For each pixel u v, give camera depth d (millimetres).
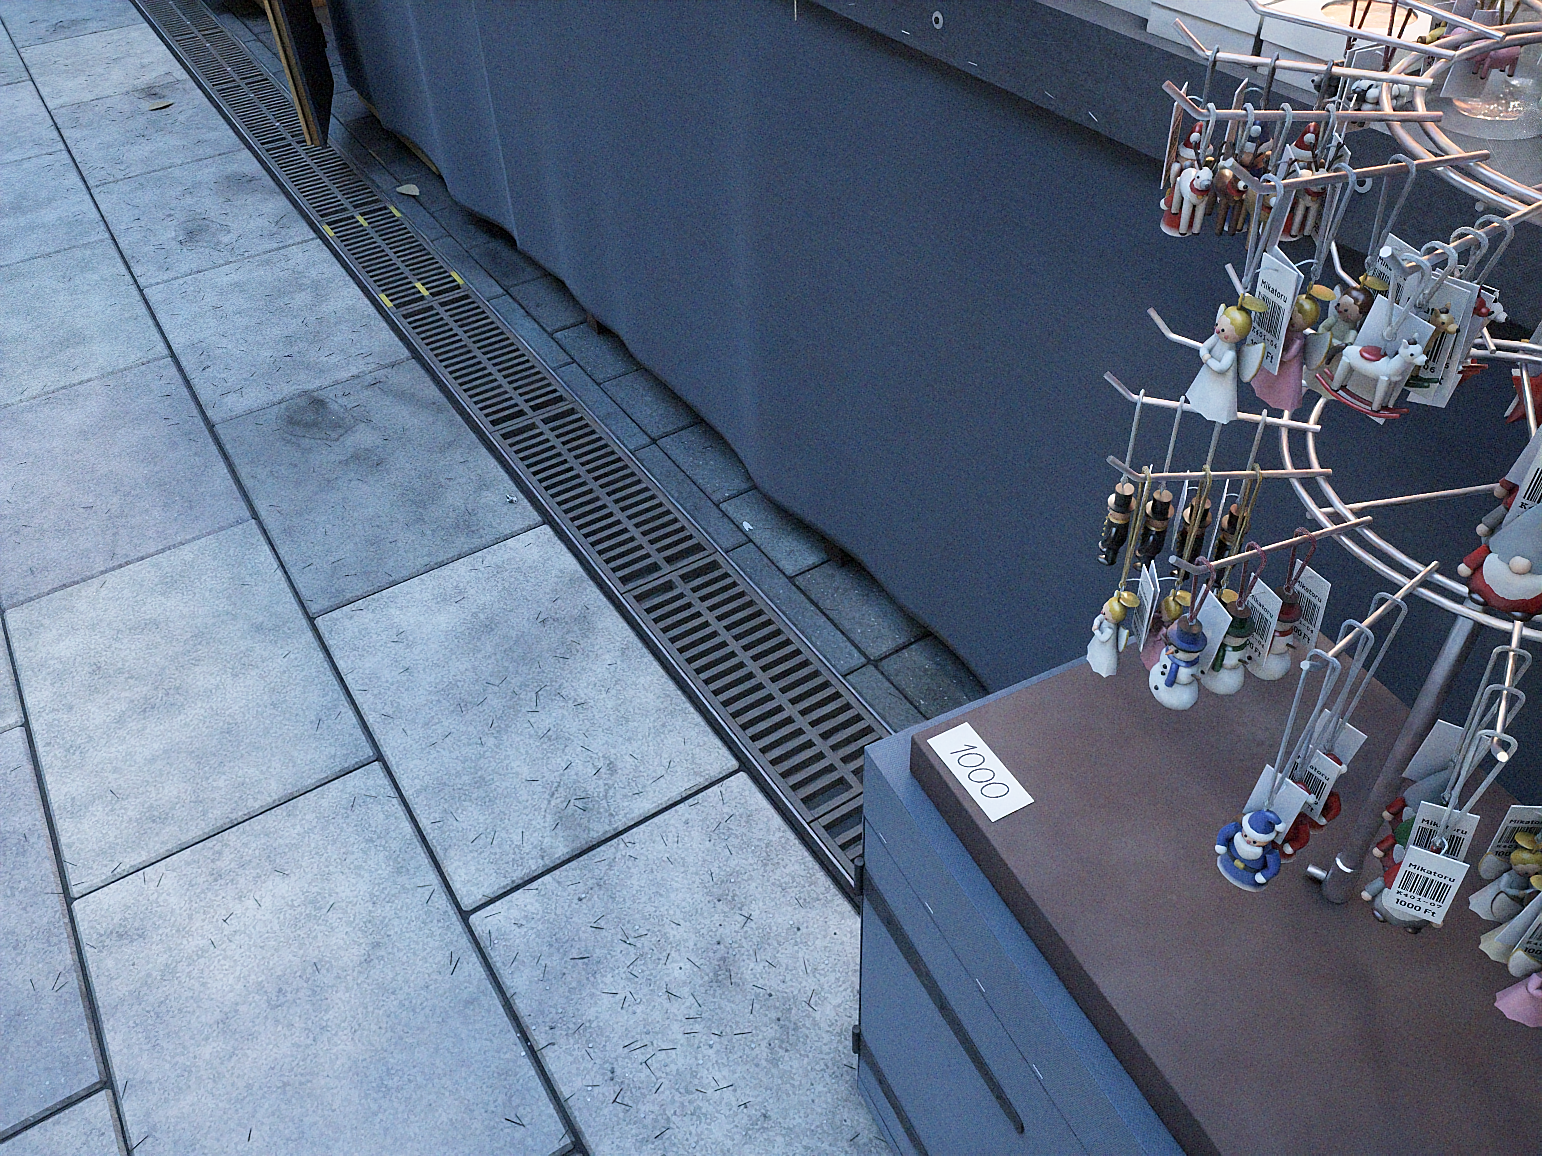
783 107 1396
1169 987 669
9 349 2369
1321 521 481
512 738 1596
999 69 1054
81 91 3383
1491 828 739
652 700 1638
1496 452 817
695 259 1777
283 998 1332
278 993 1336
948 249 1245
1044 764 786
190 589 1833
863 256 1386
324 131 2862
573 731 1602
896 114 1228
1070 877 723
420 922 1397
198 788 1552
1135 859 731
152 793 1548
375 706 1646
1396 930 691
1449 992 662
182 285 2537
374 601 1801
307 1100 1247
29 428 2166
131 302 2491
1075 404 1162
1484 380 801
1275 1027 651
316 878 1445
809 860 1442
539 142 2129
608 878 1432
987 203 1165
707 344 1866
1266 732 800
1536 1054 635
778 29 1343
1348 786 766
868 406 1515
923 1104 1013
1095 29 946
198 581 1846
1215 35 877
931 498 1480
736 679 1665
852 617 1743
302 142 3089
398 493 1992
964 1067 880
